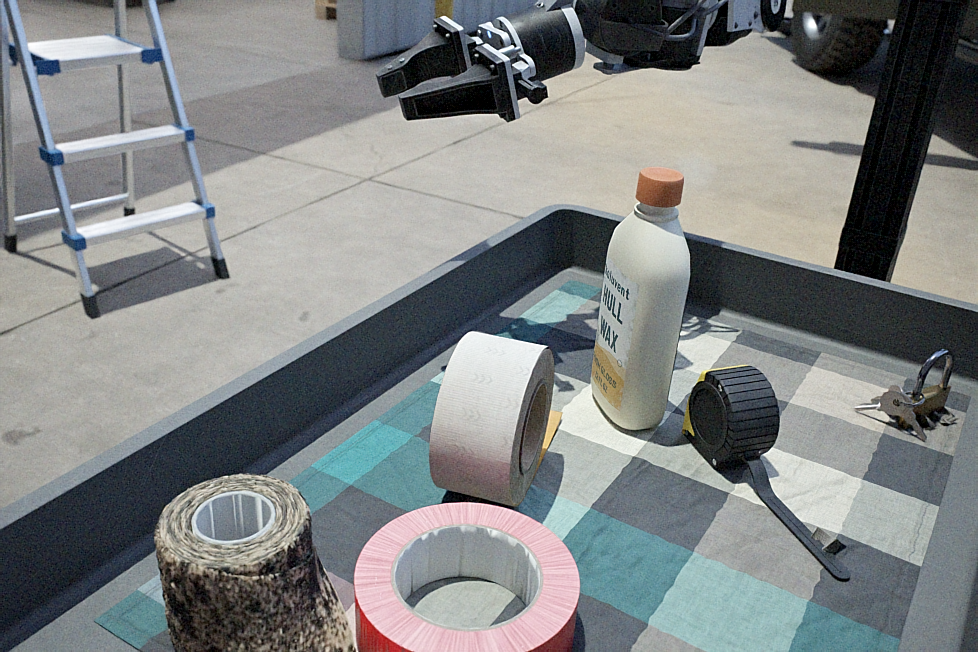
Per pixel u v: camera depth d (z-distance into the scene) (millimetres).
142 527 546
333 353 660
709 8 766
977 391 760
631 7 705
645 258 612
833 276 801
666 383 660
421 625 449
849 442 681
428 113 663
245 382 594
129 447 525
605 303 668
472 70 658
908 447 679
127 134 2526
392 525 514
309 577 468
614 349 659
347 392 690
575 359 772
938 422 706
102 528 519
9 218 2754
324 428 666
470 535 520
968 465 664
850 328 810
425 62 721
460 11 6240
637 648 493
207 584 436
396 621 451
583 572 543
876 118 998
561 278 922
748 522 591
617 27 704
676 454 656
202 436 568
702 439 651
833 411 718
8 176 2669
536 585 494
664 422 692
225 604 440
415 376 737
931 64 959
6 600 476
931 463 662
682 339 814
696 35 745
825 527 591
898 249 1062
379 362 716
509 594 524
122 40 2588
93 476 502
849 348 814
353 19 5487
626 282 630
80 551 510
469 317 822
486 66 657
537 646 441
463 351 563
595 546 564
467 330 812
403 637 442
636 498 608
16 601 482
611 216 902
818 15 5993
